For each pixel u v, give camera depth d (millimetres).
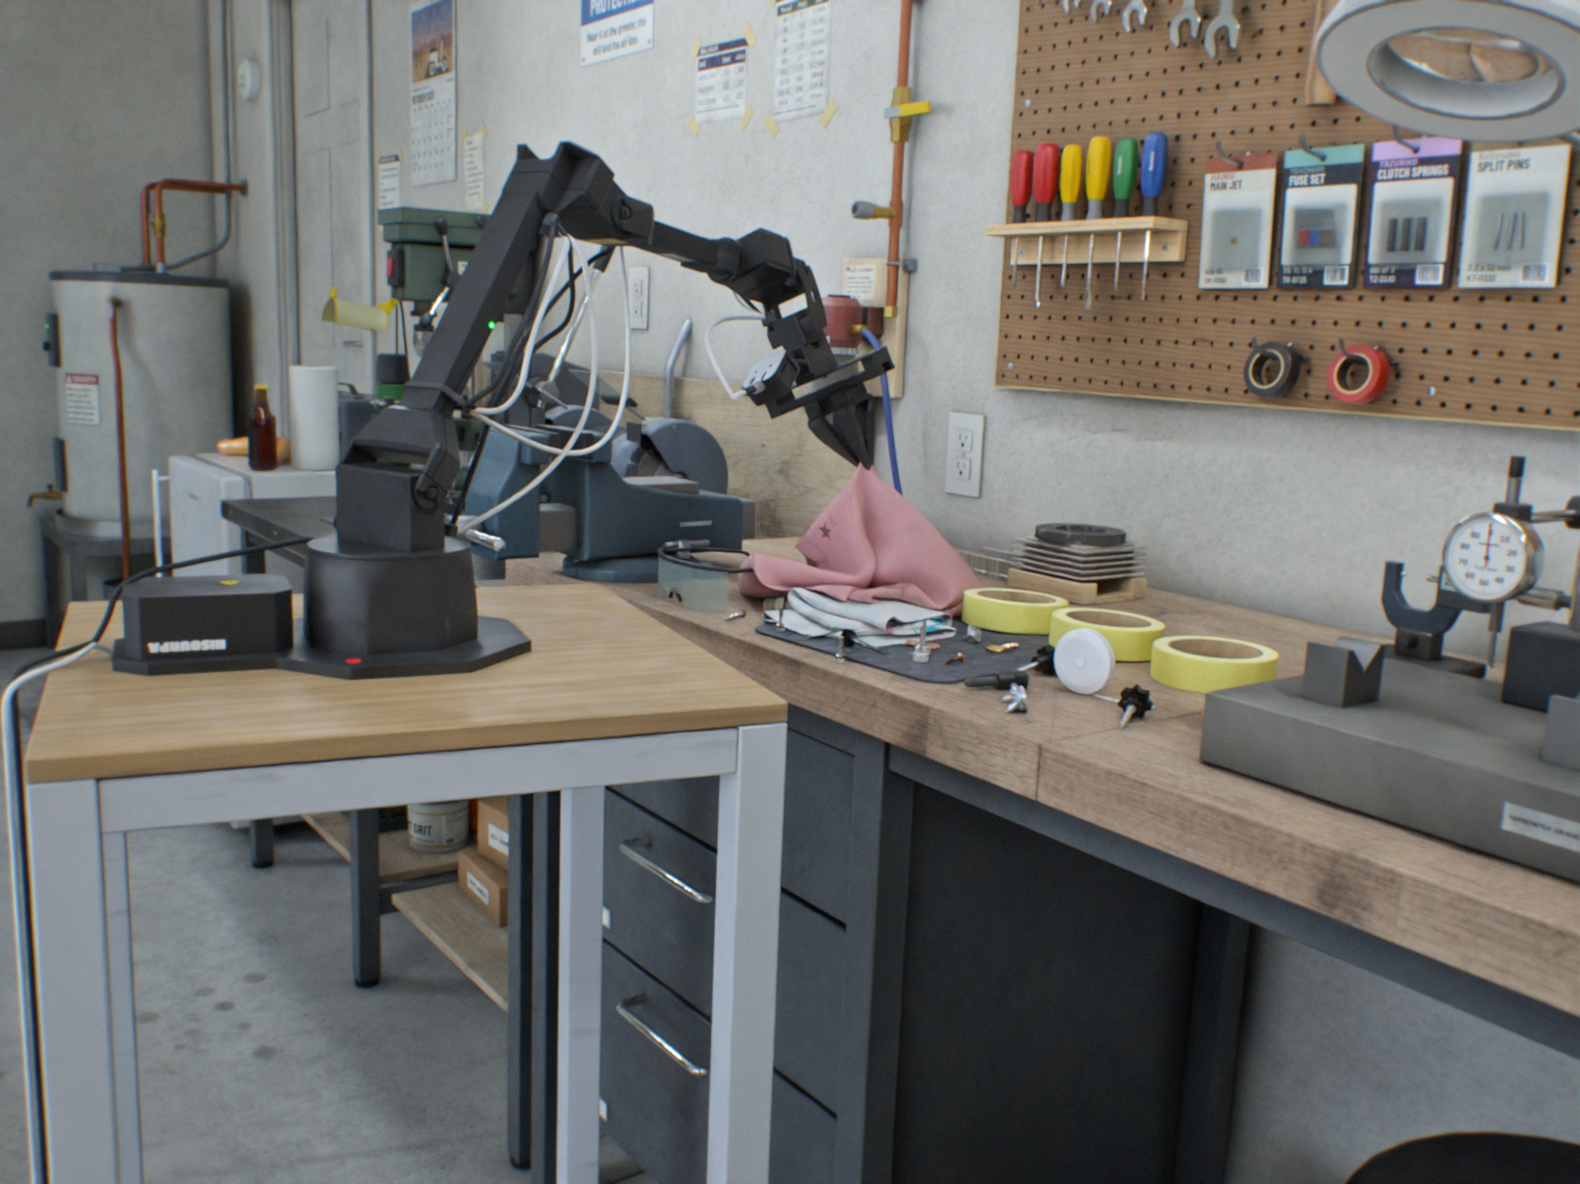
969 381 1947
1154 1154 1636
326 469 3180
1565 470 1309
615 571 1600
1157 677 1227
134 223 4888
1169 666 1211
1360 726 905
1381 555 1466
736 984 1018
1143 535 1720
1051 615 1394
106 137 4793
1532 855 804
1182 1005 1618
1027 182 1752
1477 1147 1065
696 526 1669
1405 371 1404
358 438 1108
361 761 881
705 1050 1551
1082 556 1579
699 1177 1583
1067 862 1454
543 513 1571
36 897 817
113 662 1001
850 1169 1308
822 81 2159
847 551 1476
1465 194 1341
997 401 1906
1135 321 1674
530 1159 2007
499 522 1524
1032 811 1087
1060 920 1464
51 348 4517
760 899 1013
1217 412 1618
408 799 897
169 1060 2259
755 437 2341
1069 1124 1532
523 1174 1994
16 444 4794
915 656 1251
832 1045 1355
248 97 4505
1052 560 1603
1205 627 1478
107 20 4735
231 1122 2093
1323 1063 1569
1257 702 957
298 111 4354
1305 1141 1596
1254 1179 1658
